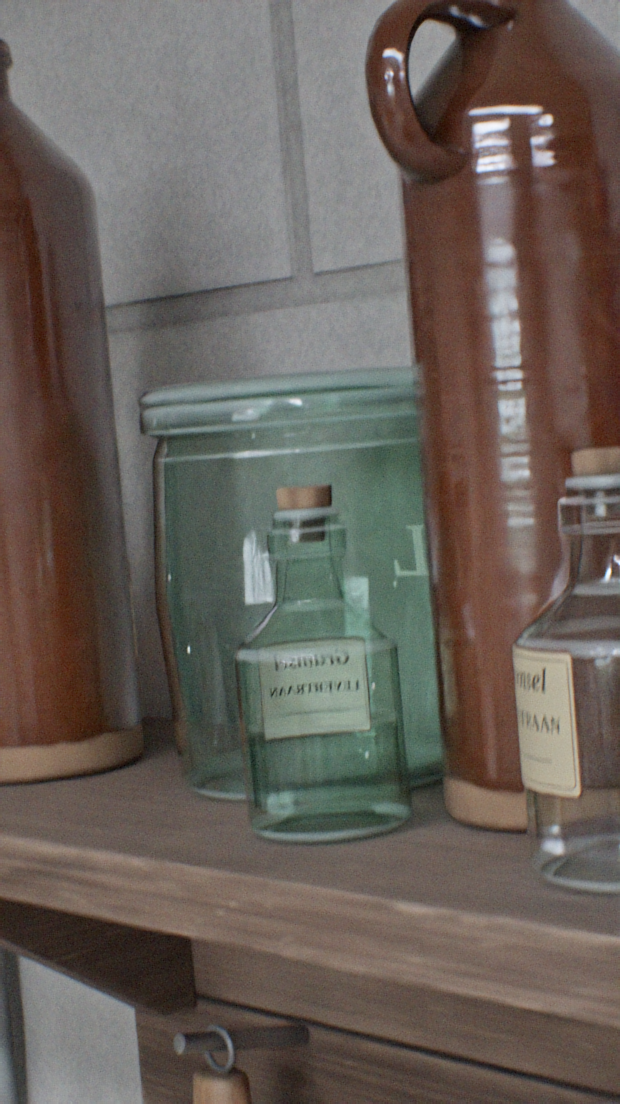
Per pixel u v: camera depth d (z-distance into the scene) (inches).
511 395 24.95
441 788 29.05
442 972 22.12
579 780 25.12
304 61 34.10
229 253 36.00
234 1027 36.57
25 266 31.75
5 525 31.83
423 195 25.45
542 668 25.10
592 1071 30.40
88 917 35.88
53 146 32.69
